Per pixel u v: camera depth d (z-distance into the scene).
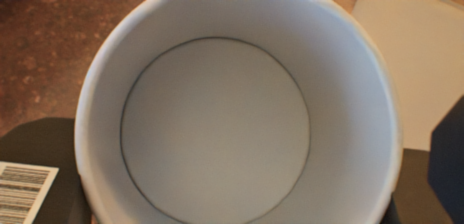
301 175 0.255
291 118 0.255
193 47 0.252
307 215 0.233
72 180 0.193
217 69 0.253
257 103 0.254
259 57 0.254
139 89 0.251
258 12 0.222
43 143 0.206
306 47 0.229
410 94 0.495
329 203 0.226
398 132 0.201
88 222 0.220
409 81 0.499
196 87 0.252
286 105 0.255
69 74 0.483
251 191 0.254
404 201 0.198
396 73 0.500
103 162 0.215
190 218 0.252
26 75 0.480
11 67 0.481
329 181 0.233
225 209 0.253
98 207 0.196
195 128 0.252
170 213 0.252
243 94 0.254
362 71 0.208
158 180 0.252
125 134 0.251
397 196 0.200
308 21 0.213
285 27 0.226
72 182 0.193
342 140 0.231
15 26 0.492
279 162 0.254
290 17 0.217
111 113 0.230
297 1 0.203
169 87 0.252
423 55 0.507
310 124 0.256
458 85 0.501
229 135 0.253
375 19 0.514
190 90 0.252
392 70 0.501
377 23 0.513
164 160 0.252
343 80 0.222
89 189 0.195
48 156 0.201
